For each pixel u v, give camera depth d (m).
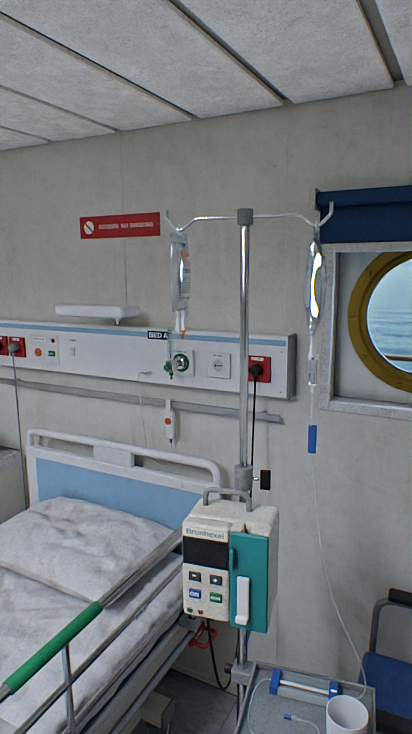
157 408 1.897
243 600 0.917
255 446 1.733
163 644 1.533
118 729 1.263
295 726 0.989
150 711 1.666
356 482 1.589
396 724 1.090
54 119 1.597
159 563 1.714
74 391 2.010
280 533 1.750
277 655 1.849
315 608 1.740
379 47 1.130
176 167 1.680
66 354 1.980
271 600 0.966
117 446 1.887
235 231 1.624
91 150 1.824
